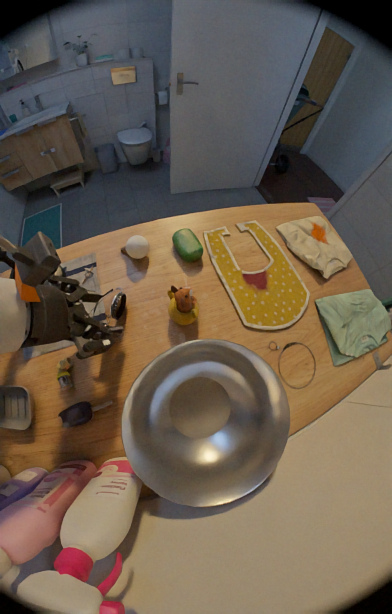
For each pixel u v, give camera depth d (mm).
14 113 784
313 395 320
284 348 344
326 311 364
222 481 202
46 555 101
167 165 1850
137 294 356
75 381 295
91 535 96
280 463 233
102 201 1588
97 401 289
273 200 1796
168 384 290
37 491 149
